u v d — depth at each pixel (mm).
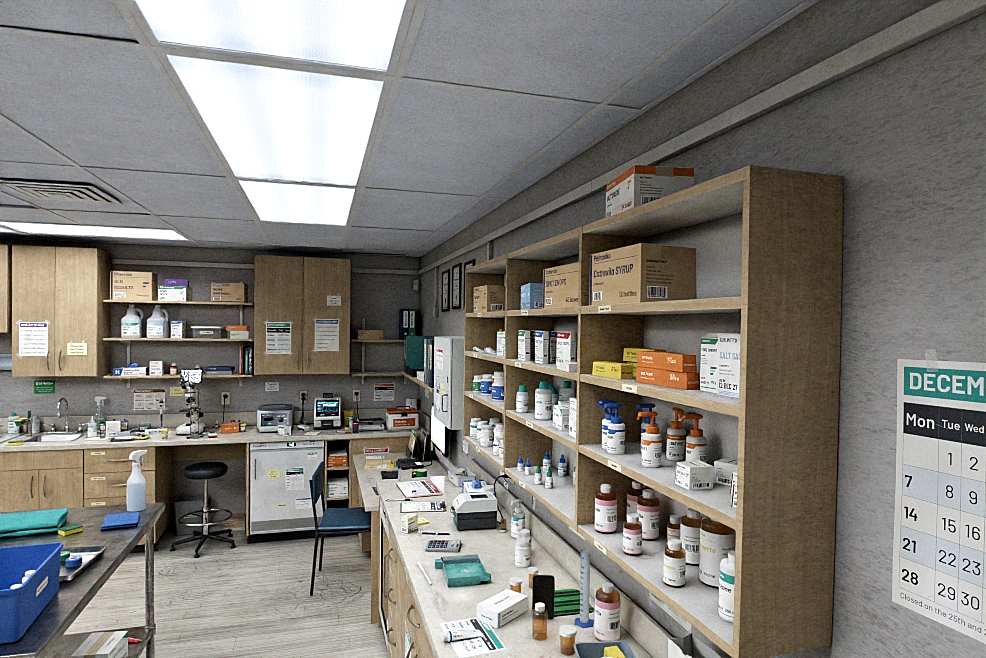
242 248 5328
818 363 1099
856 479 1079
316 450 4983
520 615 1930
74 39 1366
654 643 1681
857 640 1070
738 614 1062
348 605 3863
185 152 2317
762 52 1319
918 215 969
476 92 1684
